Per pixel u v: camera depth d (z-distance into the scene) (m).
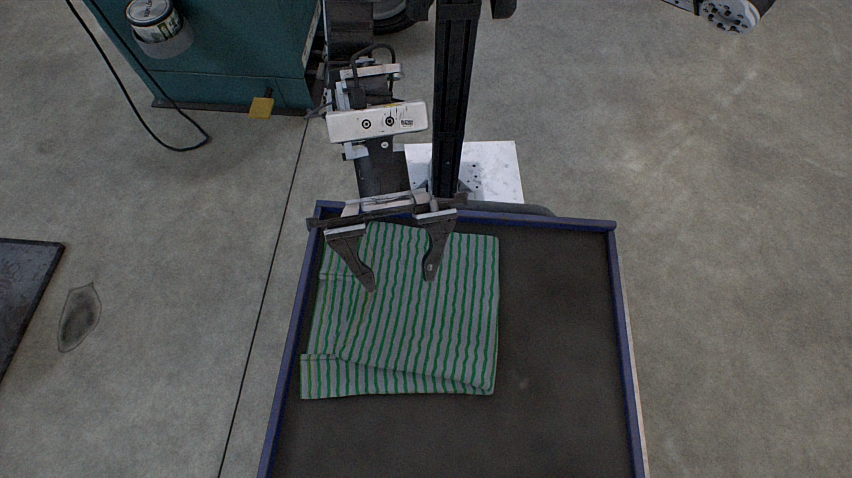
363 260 0.646
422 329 0.597
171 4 1.414
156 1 1.423
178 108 1.889
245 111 1.933
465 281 0.624
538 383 0.573
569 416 0.555
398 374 0.573
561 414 0.556
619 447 0.539
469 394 0.568
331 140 0.386
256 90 1.850
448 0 0.629
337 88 0.436
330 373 0.576
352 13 0.576
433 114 0.900
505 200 1.190
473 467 0.531
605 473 0.527
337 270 0.638
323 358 0.583
